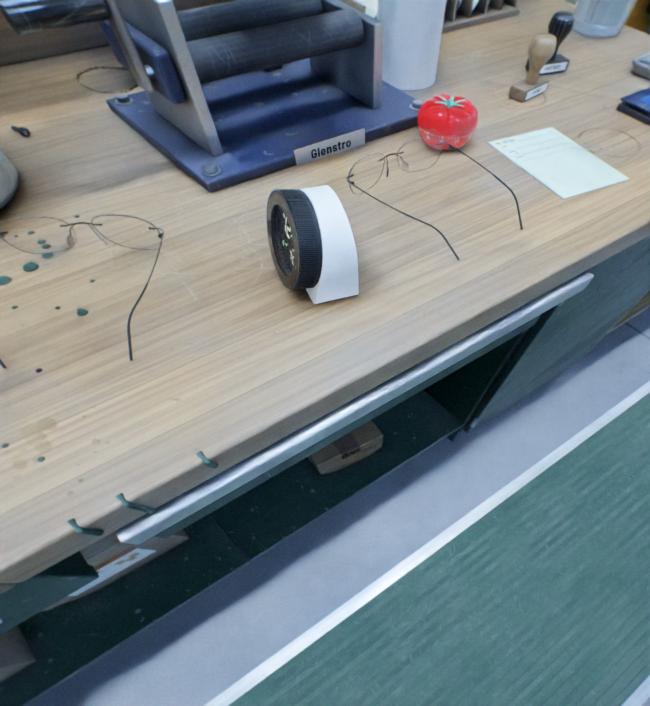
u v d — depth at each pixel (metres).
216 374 0.320
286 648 0.948
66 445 0.286
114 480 0.276
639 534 1.119
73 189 0.415
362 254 0.393
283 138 0.454
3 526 0.258
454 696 0.919
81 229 0.388
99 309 0.344
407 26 0.483
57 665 0.783
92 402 0.303
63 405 0.300
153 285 0.360
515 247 0.409
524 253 0.406
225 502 0.450
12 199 0.403
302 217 0.293
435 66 0.538
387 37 0.500
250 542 0.910
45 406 0.299
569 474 1.193
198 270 0.371
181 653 0.934
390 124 0.482
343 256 0.315
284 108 0.484
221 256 0.381
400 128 0.494
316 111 0.485
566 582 1.049
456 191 0.448
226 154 0.435
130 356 0.318
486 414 1.048
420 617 0.993
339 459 0.924
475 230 0.418
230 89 0.498
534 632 0.991
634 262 0.653
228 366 0.324
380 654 0.951
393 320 0.356
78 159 0.439
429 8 0.471
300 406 0.311
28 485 0.271
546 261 0.402
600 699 0.932
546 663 0.961
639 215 0.445
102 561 0.735
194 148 0.437
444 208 0.433
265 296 0.361
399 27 0.485
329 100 0.498
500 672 0.947
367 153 0.473
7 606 0.346
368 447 0.953
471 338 0.410
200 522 0.924
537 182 0.464
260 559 1.039
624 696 0.937
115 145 0.454
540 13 0.695
